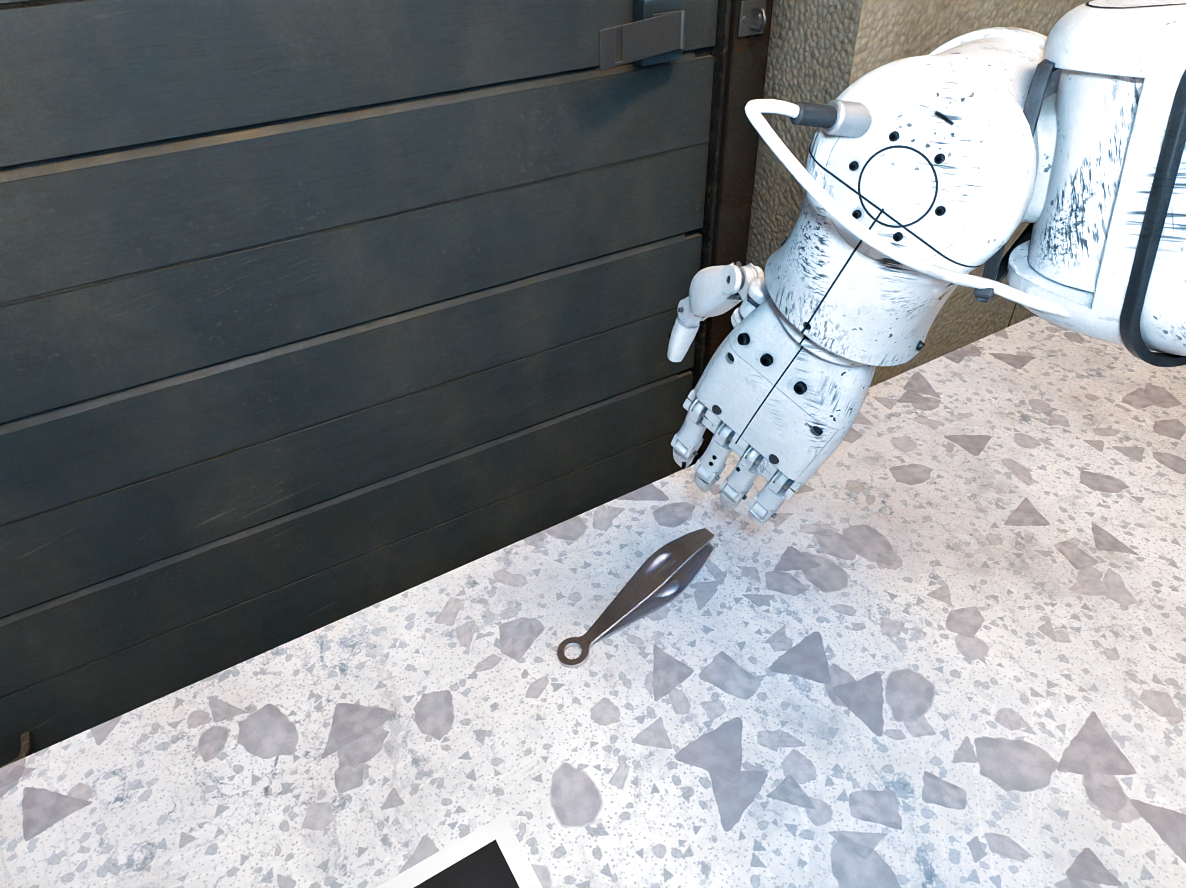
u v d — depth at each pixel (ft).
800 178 0.818
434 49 2.723
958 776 1.595
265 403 3.102
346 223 2.887
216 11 2.350
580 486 4.319
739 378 1.303
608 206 3.437
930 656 1.824
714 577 2.029
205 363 2.895
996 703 1.724
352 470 3.485
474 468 3.849
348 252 2.949
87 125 2.336
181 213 2.590
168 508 3.128
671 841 1.508
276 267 2.842
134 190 2.487
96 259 2.535
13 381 2.600
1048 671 1.784
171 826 1.554
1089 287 0.845
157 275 2.653
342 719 1.731
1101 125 0.779
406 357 3.319
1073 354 2.815
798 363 1.210
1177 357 0.813
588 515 2.222
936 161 0.839
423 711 1.742
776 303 1.107
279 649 1.884
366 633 1.915
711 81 3.367
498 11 2.765
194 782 1.625
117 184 2.455
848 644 1.855
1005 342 2.889
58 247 2.463
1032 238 0.921
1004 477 2.306
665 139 3.404
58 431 2.757
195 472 3.105
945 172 0.843
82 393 2.731
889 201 0.896
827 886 1.438
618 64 2.886
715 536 2.145
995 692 1.745
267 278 2.847
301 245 2.846
